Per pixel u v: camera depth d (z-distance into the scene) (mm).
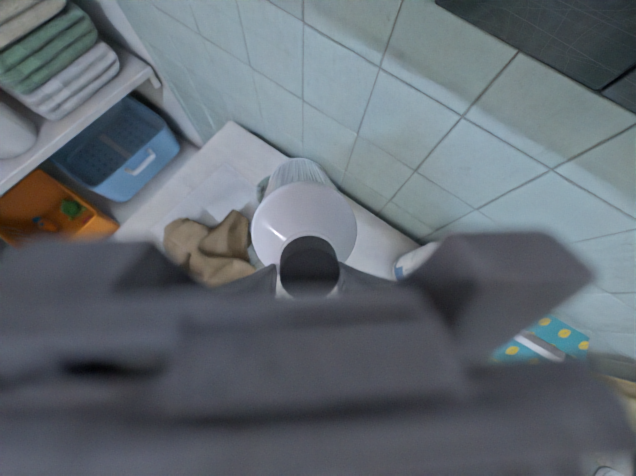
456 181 331
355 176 467
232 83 458
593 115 193
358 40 255
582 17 156
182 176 488
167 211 465
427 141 306
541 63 188
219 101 548
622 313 347
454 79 231
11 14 406
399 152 349
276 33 309
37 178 775
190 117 742
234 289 75
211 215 467
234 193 486
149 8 422
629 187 218
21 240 737
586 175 231
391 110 300
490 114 237
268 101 437
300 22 278
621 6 145
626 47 155
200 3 343
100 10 544
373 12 226
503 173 280
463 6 185
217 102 557
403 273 413
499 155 266
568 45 169
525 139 237
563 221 284
